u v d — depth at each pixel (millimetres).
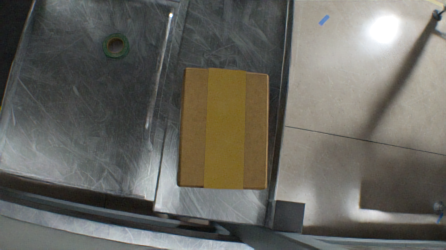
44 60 734
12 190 1015
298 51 1731
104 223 616
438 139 1788
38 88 724
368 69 1777
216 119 455
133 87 754
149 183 764
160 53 597
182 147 445
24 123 709
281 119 509
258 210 507
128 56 762
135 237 619
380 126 1739
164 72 768
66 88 733
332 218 1634
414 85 1810
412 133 1764
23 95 716
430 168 1754
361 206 1664
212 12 540
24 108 713
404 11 1879
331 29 1778
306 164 1653
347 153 1691
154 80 589
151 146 685
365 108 1740
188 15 534
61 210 658
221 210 500
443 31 1911
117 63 757
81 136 724
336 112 1713
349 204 1656
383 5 1859
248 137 458
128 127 741
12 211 591
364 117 1732
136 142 739
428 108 1805
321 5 1792
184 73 461
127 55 762
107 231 614
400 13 1872
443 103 1828
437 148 1778
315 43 1752
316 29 1765
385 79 1784
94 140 727
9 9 1548
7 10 1545
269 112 530
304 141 1668
